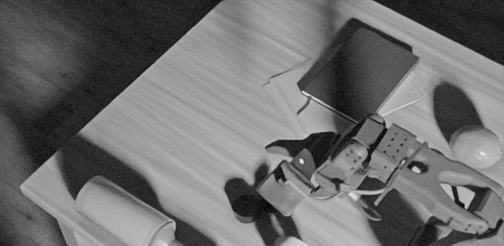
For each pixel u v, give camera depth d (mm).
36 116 2275
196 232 1096
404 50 1259
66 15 2495
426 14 2480
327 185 917
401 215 1107
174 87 1239
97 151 1173
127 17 2487
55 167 1158
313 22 1313
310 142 945
